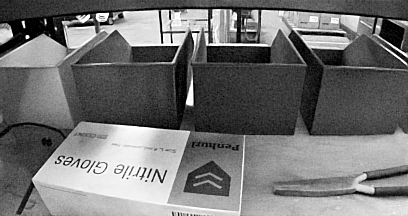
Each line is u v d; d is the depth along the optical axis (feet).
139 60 2.389
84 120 1.678
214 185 0.924
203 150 1.086
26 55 1.802
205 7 0.372
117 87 1.421
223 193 0.892
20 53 1.732
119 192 0.895
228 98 1.416
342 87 1.340
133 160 1.037
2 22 0.394
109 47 1.853
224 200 0.866
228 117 1.476
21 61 1.750
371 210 1.030
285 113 1.442
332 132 1.489
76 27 19.224
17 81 1.439
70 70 1.523
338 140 1.458
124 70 1.367
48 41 2.073
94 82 1.413
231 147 1.099
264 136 1.515
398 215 0.986
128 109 1.488
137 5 0.374
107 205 0.914
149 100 1.450
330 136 1.493
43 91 1.463
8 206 1.056
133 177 0.958
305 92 1.605
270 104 1.419
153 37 15.868
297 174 1.251
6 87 1.466
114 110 1.498
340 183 1.131
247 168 1.301
